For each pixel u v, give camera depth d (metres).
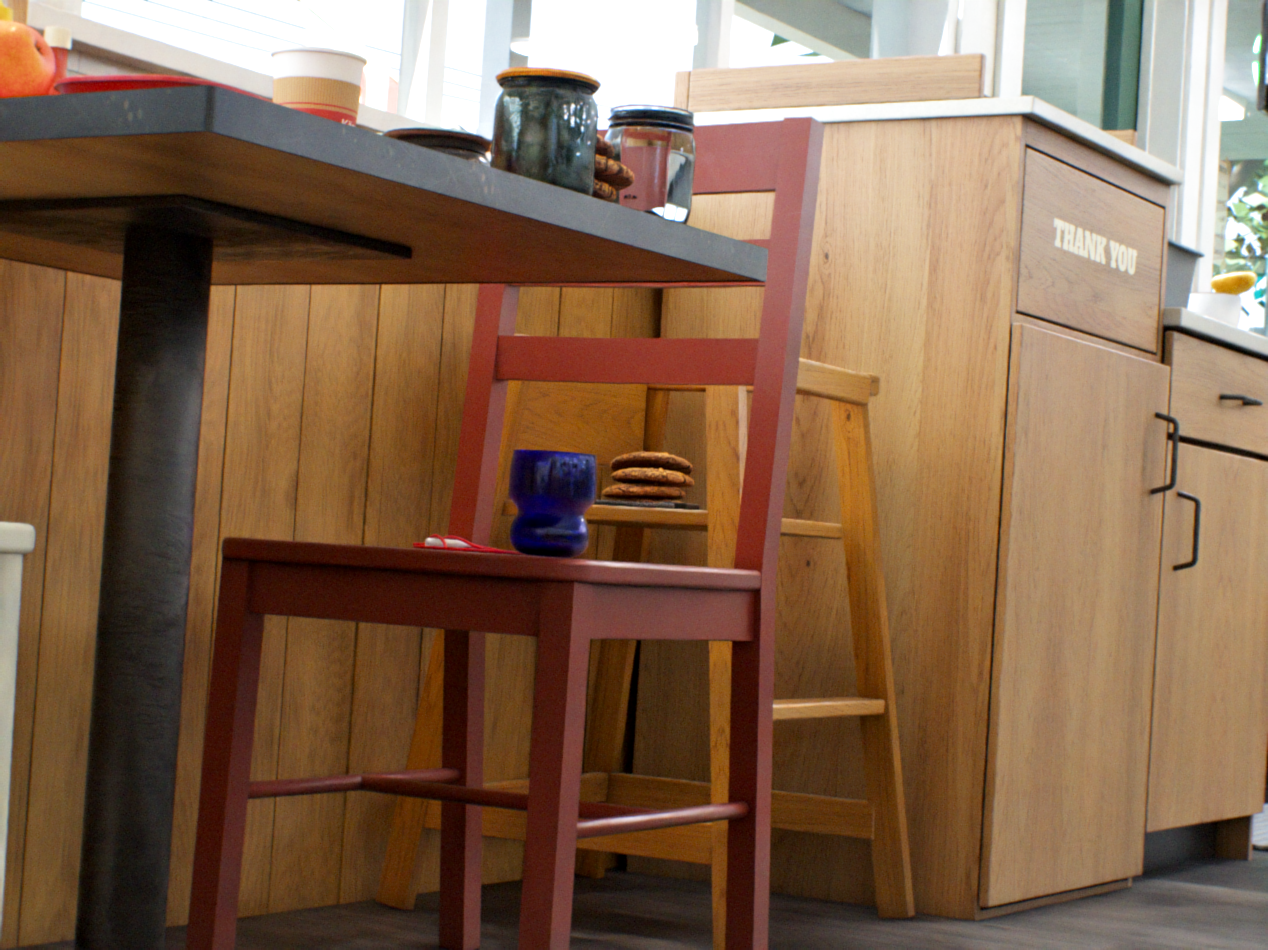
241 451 2.933
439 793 2.595
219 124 1.619
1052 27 9.884
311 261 2.336
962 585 3.383
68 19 2.628
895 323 3.463
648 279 2.307
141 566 2.088
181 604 2.111
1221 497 4.097
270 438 2.976
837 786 3.463
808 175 2.672
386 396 3.167
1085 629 3.600
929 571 3.411
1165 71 5.694
